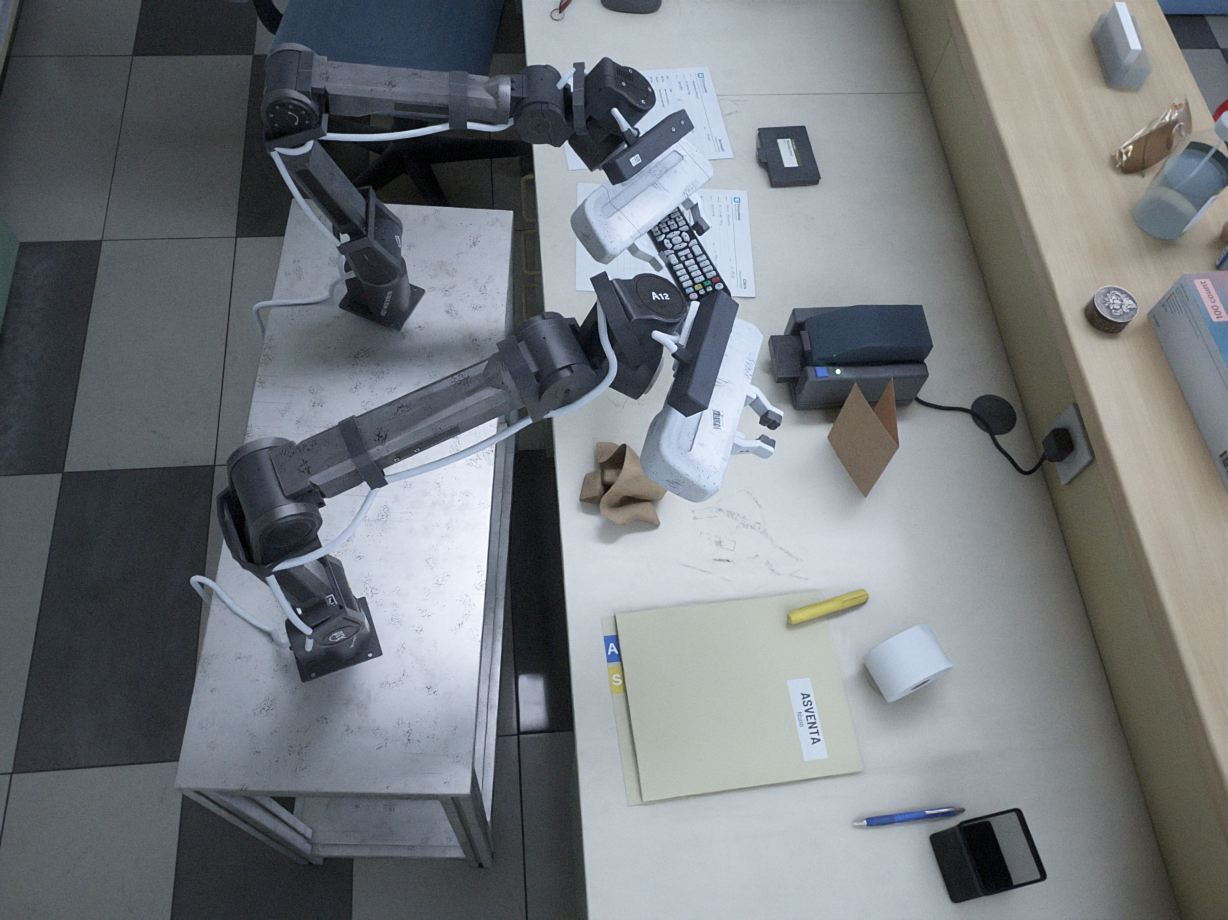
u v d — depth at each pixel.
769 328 1.580
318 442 0.919
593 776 1.256
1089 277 1.232
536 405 0.949
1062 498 1.453
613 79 1.176
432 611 1.318
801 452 1.484
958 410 1.533
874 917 1.206
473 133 2.701
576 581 1.369
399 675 1.277
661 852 1.222
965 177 1.703
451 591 1.332
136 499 2.166
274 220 2.524
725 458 0.991
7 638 2.014
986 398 1.547
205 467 2.210
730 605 1.360
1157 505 1.096
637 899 1.196
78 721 1.953
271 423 1.424
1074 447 1.396
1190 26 3.107
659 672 1.312
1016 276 1.551
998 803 1.277
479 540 1.367
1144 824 1.278
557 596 2.136
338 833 1.756
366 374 1.470
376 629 1.302
